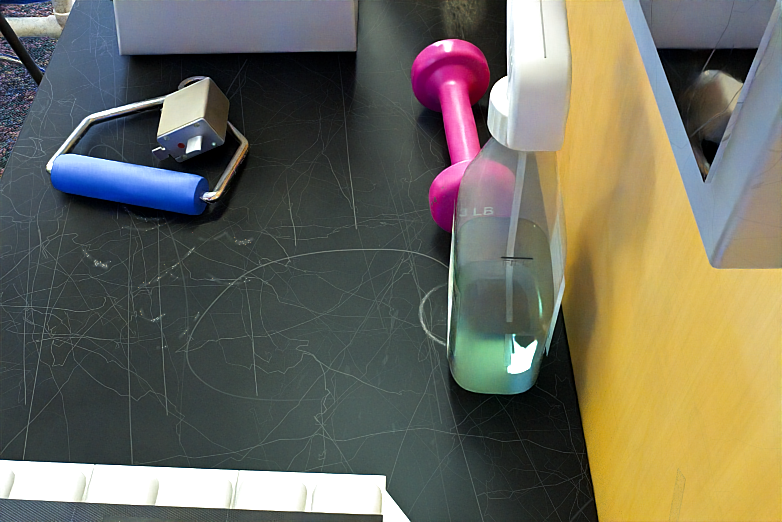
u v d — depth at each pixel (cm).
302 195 62.2
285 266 57.8
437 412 50.4
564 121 34.5
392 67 72.0
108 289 56.6
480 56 64.2
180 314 55.2
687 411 32.0
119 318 55.0
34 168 64.2
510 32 36.4
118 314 55.2
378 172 63.7
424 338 53.9
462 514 46.3
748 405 26.4
